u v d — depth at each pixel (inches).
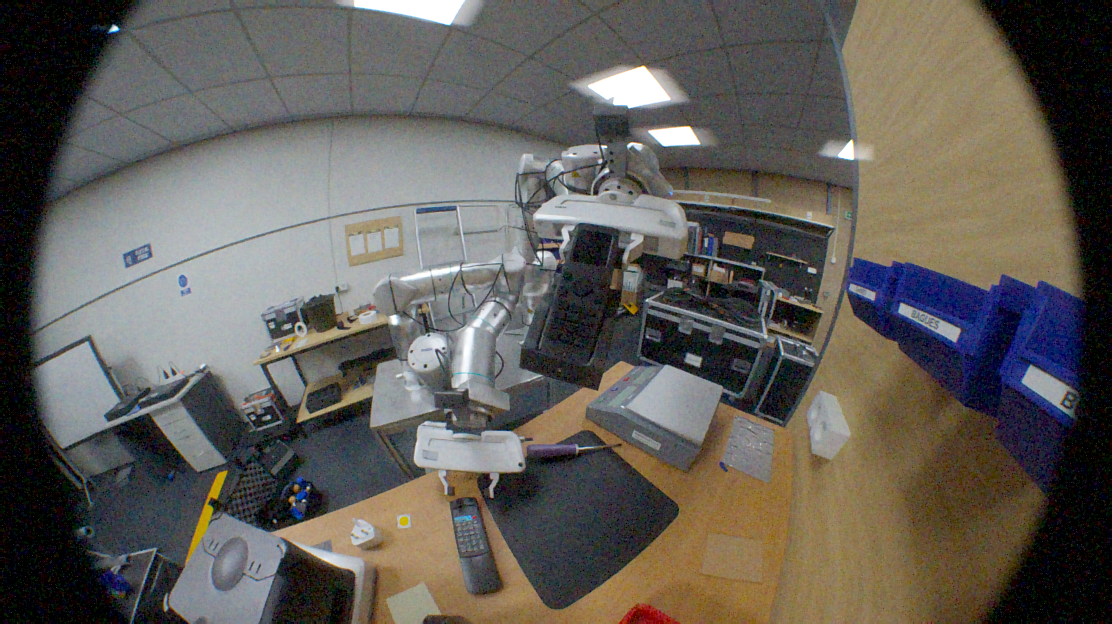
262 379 36.59
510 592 6.45
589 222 10.12
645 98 53.92
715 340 63.91
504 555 8.76
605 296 8.08
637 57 33.13
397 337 25.81
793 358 40.49
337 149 41.49
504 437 13.82
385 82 31.44
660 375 21.58
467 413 12.83
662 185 10.69
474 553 8.22
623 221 9.65
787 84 20.05
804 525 5.30
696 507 10.84
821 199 62.12
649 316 80.99
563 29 25.54
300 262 44.89
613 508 12.10
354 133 43.33
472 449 13.07
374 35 14.39
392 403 24.80
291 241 40.24
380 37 15.70
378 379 29.11
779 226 87.64
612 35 26.32
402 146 58.93
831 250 65.98
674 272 142.36
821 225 61.25
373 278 68.73
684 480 13.36
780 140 47.06
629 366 30.01
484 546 8.79
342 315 58.56
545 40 29.47
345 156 44.90
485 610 5.16
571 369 7.58
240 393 28.10
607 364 94.28
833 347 11.66
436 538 8.95
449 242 88.18
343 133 40.31
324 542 5.19
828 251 67.76
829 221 58.51
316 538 5.10
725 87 34.06
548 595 6.40
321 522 6.34
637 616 4.64
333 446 40.09
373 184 57.22
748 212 98.58
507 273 26.48
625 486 13.79
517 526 10.85
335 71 18.01
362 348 70.49
